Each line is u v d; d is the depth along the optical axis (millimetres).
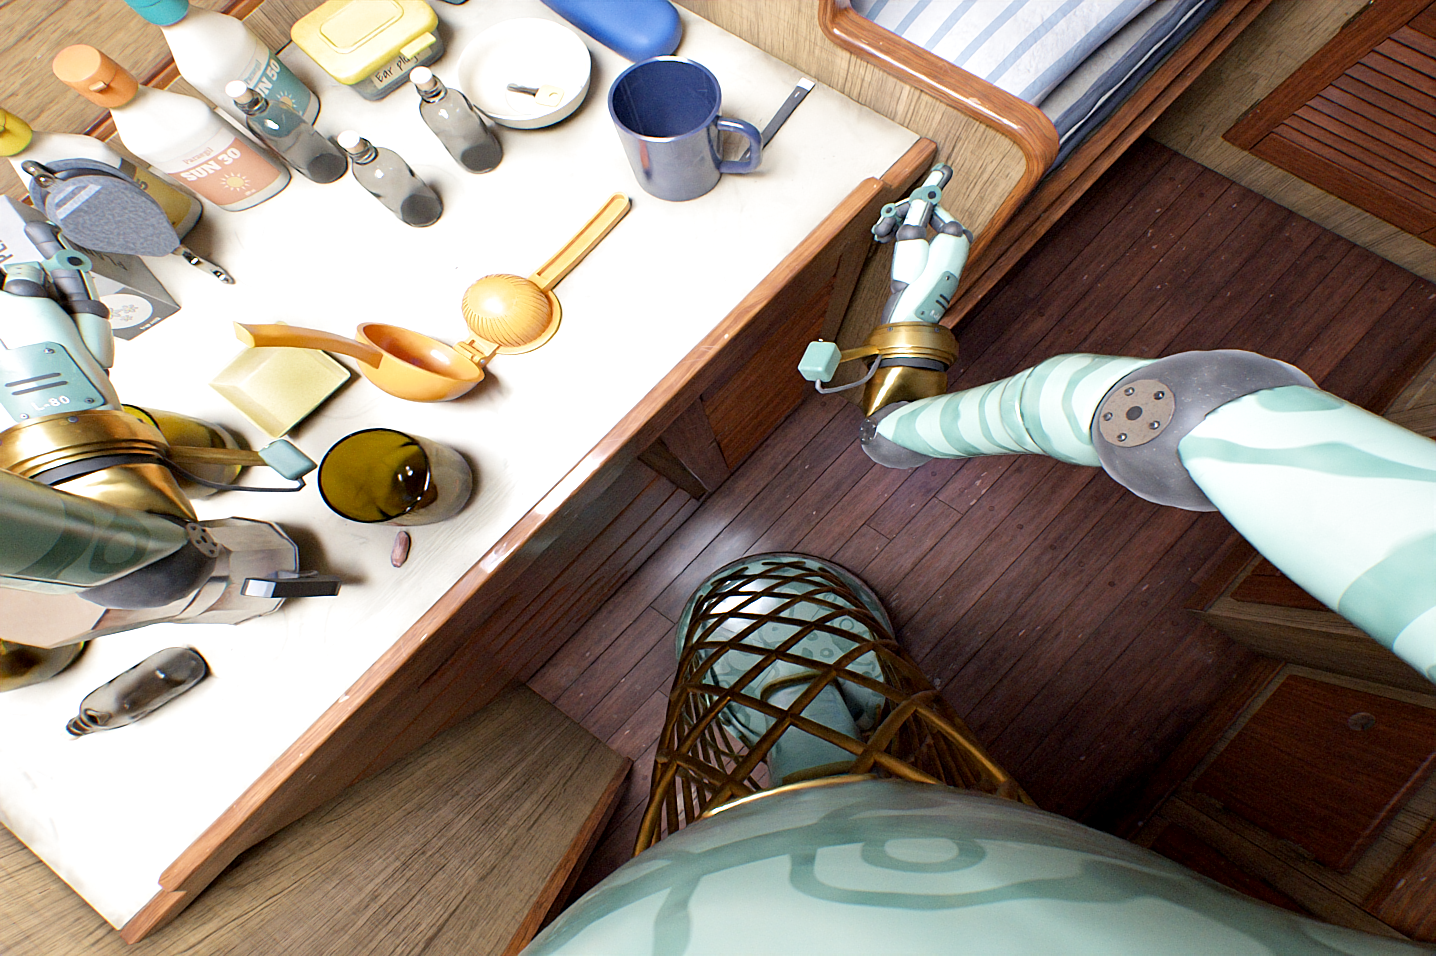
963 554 1315
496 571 472
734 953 103
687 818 578
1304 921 111
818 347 410
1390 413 1232
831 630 612
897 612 1305
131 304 525
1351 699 1005
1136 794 1215
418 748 911
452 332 539
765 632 1140
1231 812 1038
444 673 652
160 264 567
